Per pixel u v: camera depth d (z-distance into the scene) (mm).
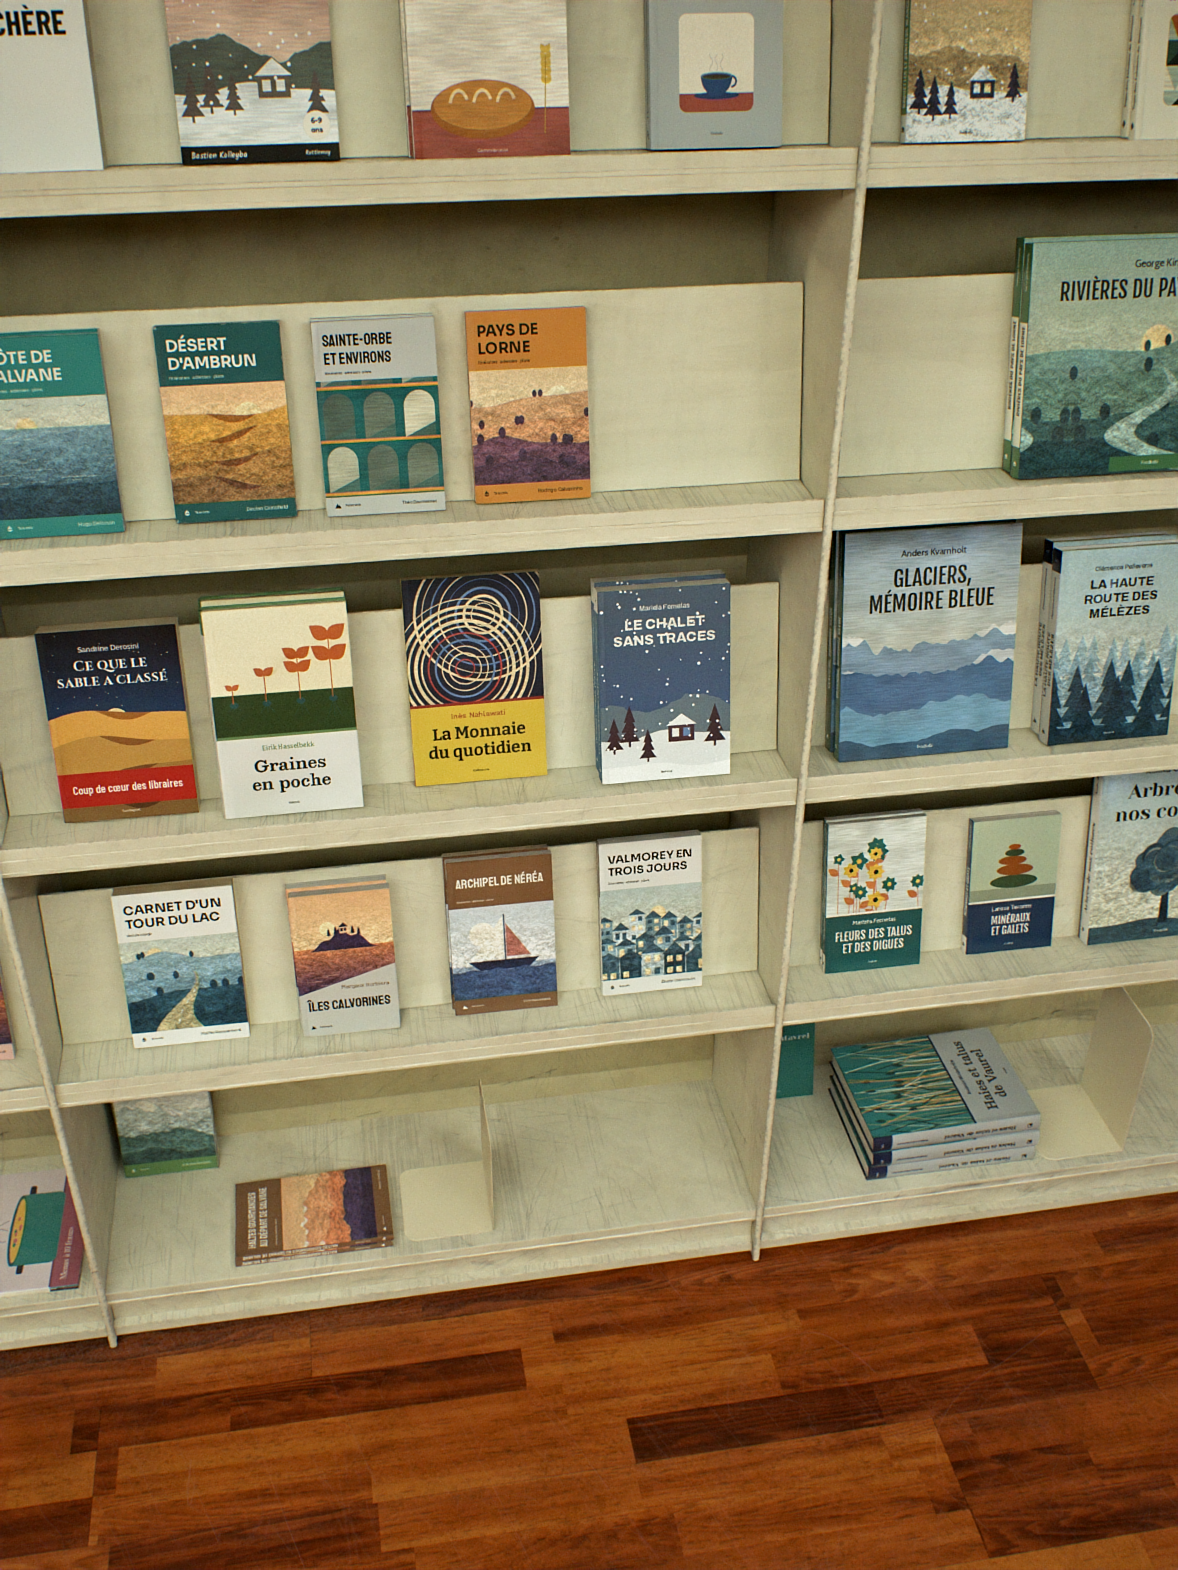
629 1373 2049
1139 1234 2249
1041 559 1975
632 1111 2315
